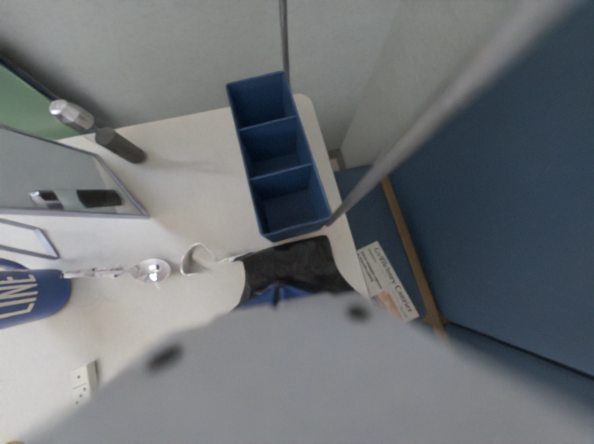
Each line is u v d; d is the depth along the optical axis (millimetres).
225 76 496
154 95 504
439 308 433
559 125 204
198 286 209
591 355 215
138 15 352
